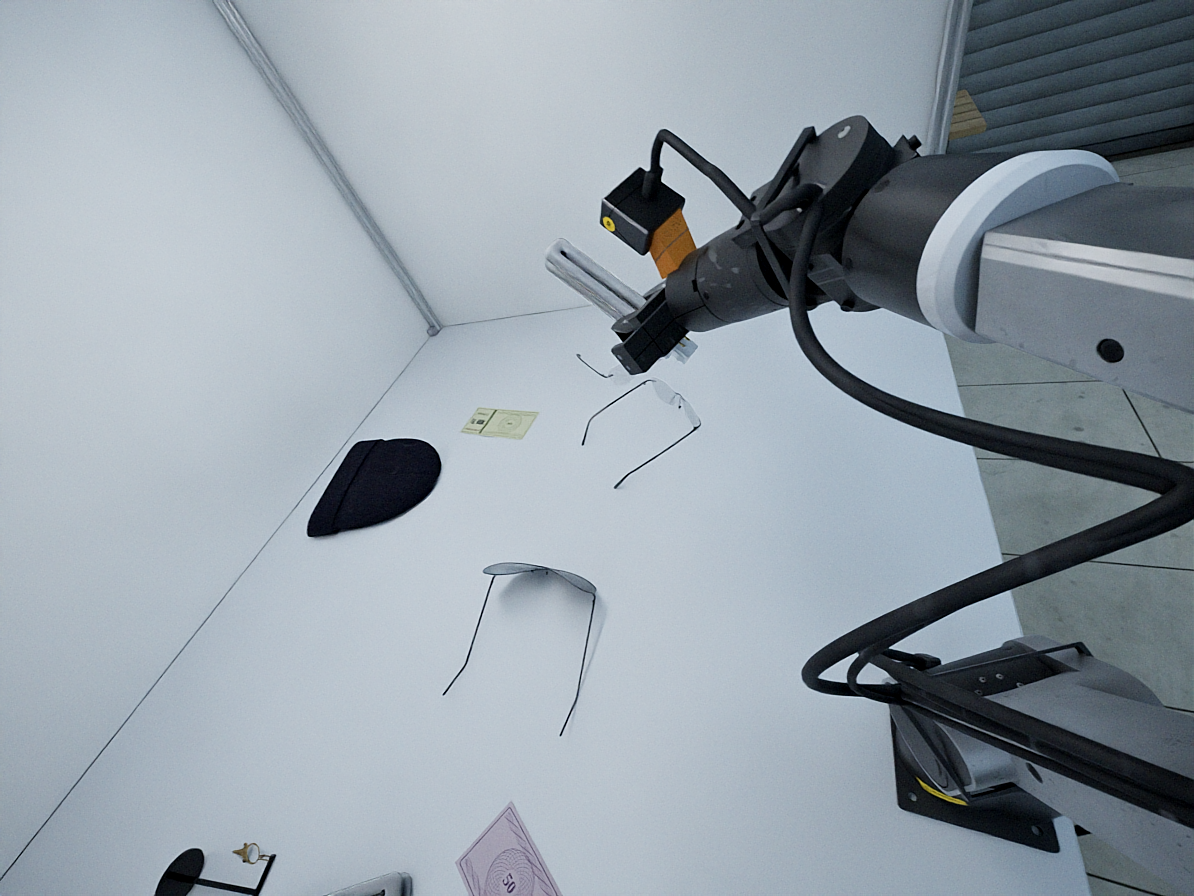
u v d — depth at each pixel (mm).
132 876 508
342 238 962
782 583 485
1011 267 131
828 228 206
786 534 519
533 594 576
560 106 738
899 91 610
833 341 695
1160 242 105
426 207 947
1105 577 1031
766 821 367
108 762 622
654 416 716
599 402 782
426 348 1145
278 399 848
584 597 550
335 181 940
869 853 337
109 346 644
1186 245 100
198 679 668
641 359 330
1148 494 1109
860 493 522
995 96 1953
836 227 204
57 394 600
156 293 690
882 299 185
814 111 651
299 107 860
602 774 425
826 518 516
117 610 652
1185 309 96
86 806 587
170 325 705
